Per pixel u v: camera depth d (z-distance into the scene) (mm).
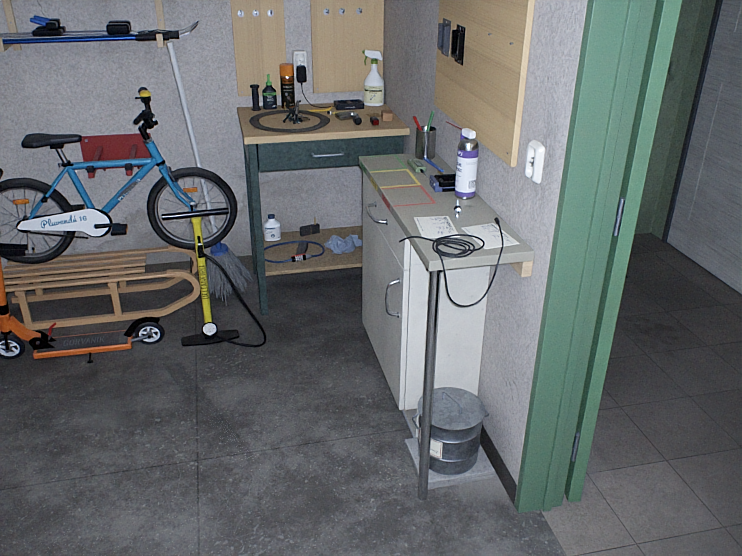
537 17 1753
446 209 2141
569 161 1665
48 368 2869
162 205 3386
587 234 1771
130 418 2594
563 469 2158
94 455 2419
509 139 1938
